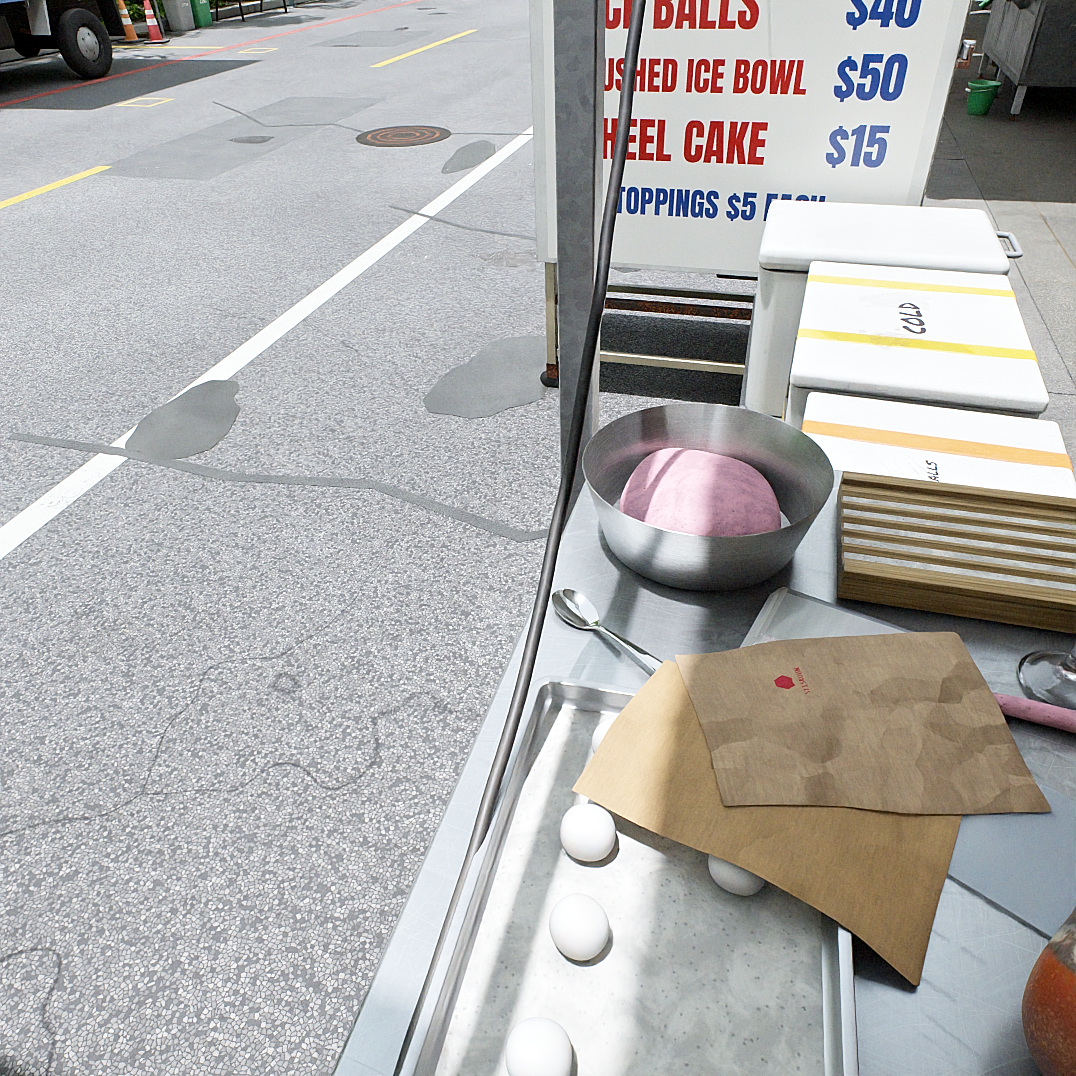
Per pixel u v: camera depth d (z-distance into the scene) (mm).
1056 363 2697
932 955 443
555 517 552
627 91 549
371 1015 426
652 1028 414
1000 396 1268
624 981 432
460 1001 427
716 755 508
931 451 1180
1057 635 631
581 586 690
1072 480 1111
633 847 493
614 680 606
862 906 444
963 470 1140
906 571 645
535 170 2249
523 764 541
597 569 707
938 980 433
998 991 427
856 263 1750
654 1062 402
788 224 1898
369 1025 423
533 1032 388
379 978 441
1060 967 372
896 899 456
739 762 504
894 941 437
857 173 2041
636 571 695
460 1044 410
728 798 485
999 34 6149
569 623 655
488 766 548
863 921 437
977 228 1839
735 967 436
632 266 2335
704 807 485
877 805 496
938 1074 398
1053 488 1098
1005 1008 421
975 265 1693
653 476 715
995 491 727
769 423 759
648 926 455
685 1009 421
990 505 721
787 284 1819
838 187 2071
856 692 564
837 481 804
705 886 473
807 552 719
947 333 1447
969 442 1193
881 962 441
